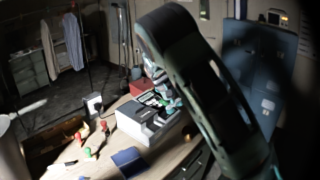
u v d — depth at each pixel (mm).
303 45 1079
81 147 800
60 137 864
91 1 3792
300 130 1332
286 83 1113
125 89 2970
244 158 203
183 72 252
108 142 823
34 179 627
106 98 3020
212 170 1541
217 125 238
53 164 709
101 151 774
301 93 1255
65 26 2112
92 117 991
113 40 3626
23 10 3183
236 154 207
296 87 1299
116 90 3235
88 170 680
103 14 3635
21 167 536
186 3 2257
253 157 196
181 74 253
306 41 1031
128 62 3614
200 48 245
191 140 756
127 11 2966
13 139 509
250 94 1493
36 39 3645
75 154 764
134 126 781
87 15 4161
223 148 216
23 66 3115
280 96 1199
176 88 297
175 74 252
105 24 3721
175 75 252
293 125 1417
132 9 2930
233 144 223
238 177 201
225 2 1682
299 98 1290
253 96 1455
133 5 2835
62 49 4182
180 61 246
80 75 4040
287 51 1015
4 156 455
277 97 1237
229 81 240
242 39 1356
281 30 1055
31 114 2766
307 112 1217
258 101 1421
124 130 864
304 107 1247
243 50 1390
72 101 3035
